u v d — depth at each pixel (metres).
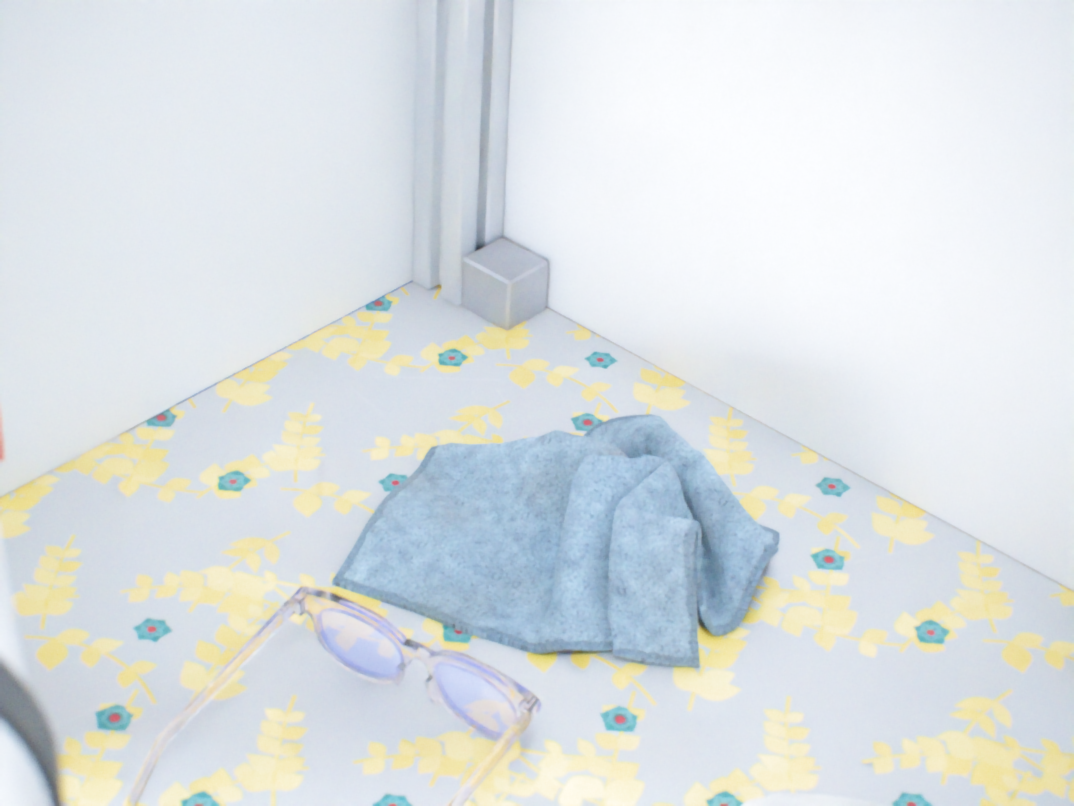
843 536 1.174
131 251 1.158
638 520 1.081
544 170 1.291
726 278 1.225
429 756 1.024
